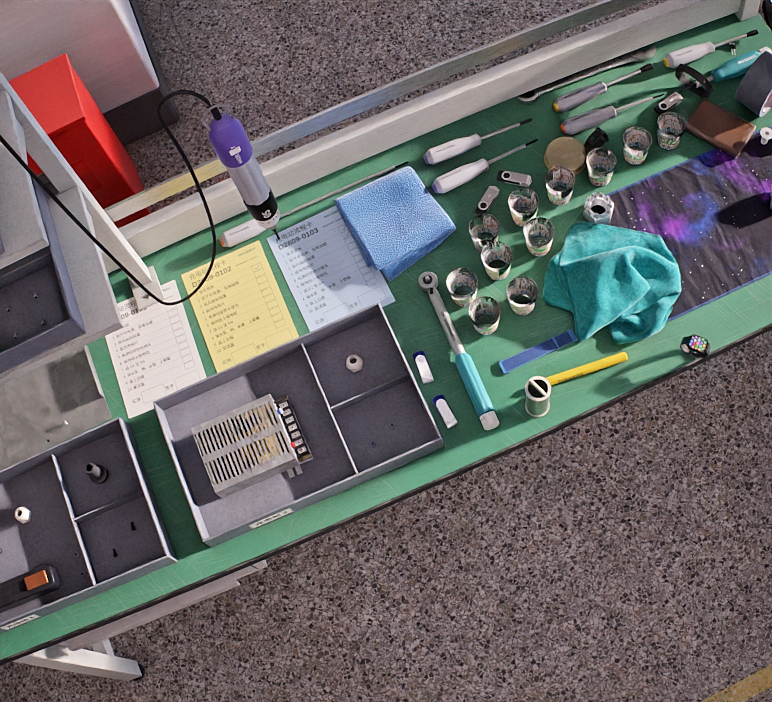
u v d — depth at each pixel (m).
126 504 1.677
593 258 1.693
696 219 1.739
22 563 1.661
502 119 1.850
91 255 1.436
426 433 1.663
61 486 1.673
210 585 1.841
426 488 1.654
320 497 1.629
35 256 1.442
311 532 1.633
